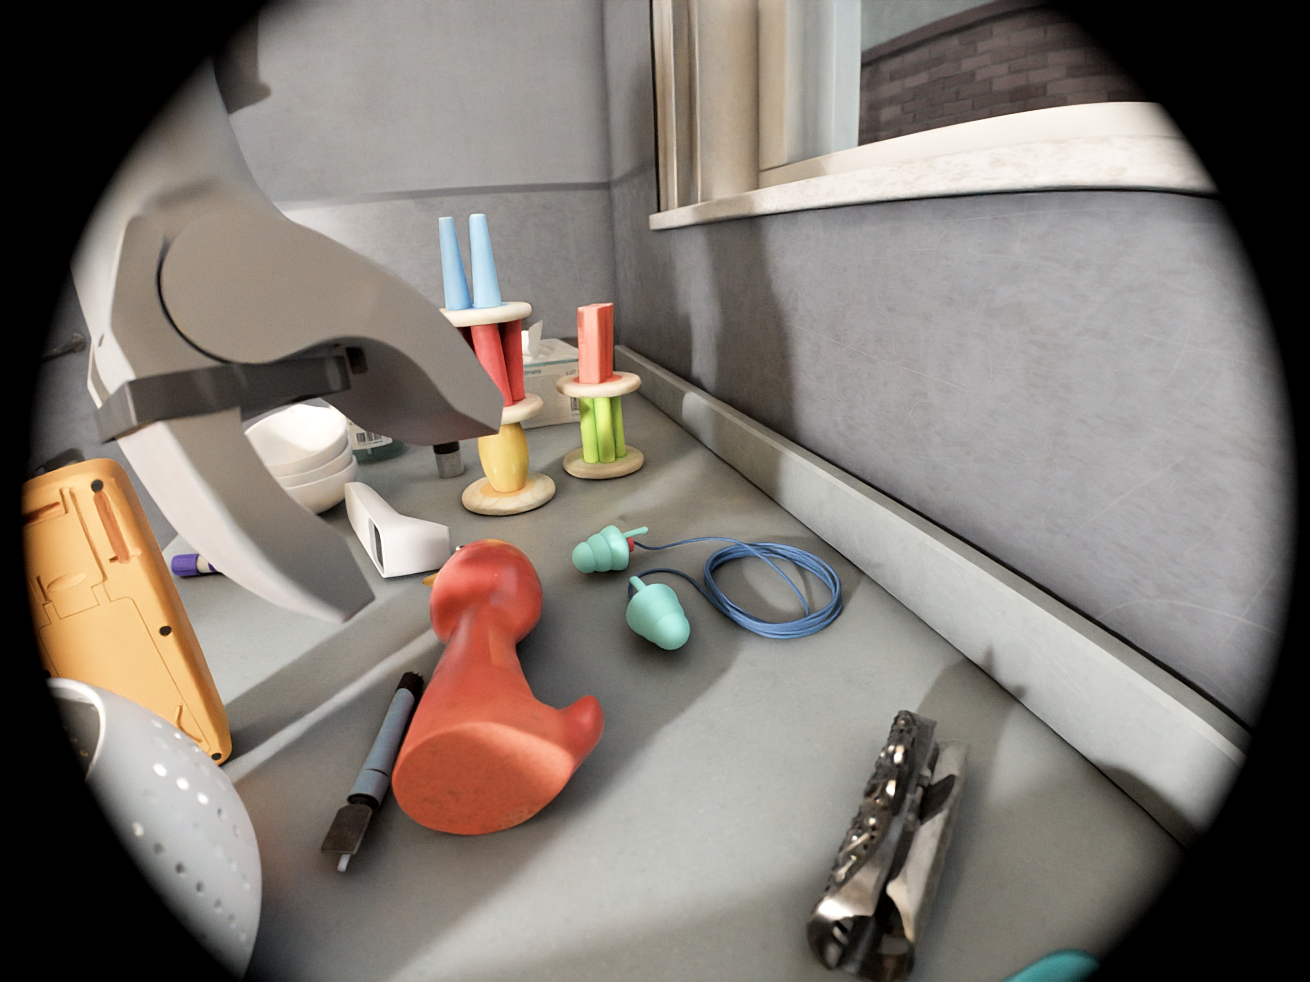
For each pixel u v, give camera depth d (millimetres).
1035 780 205
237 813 144
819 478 382
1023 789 202
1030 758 215
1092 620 224
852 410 371
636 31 639
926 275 287
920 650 283
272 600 189
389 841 194
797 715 247
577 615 323
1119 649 200
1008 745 222
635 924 167
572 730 196
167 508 167
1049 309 222
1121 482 204
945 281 275
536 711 194
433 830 199
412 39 710
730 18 613
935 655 278
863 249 332
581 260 909
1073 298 210
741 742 235
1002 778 208
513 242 866
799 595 325
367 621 323
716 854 189
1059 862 172
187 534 171
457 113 769
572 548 396
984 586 255
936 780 179
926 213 277
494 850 192
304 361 155
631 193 773
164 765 125
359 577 170
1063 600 237
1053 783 203
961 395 279
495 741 181
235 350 134
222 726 218
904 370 317
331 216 772
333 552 161
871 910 142
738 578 352
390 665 286
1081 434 218
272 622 322
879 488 357
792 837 193
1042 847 179
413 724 188
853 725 240
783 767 222
